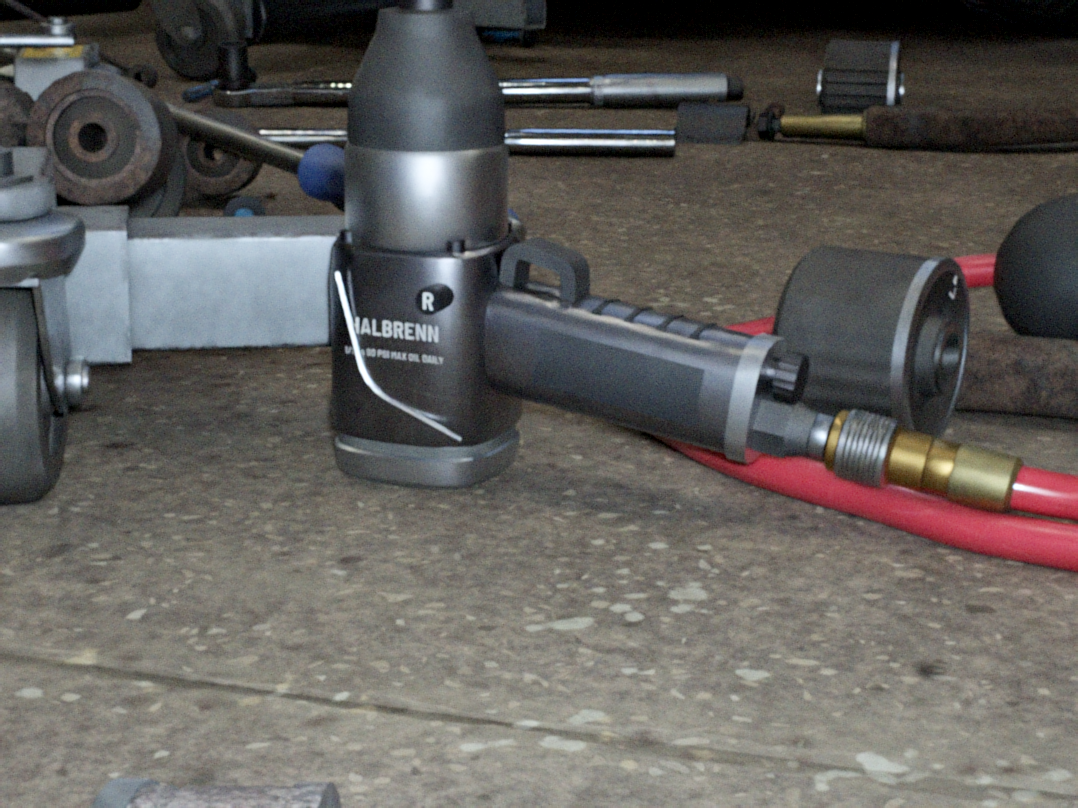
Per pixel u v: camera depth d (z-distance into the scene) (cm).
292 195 145.9
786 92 207.7
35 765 57.3
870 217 140.9
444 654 65.4
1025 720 61.2
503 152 79.9
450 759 58.0
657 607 69.6
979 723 61.0
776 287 118.8
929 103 200.7
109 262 84.8
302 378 97.7
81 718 60.4
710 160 164.2
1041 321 101.2
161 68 219.5
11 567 72.4
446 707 61.5
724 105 178.5
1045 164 164.5
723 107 178.1
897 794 56.4
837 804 55.7
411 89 77.6
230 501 79.8
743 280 120.5
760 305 114.2
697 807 55.4
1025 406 91.2
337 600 69.8
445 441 80.2
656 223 137.6
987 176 158.4
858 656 65.7
